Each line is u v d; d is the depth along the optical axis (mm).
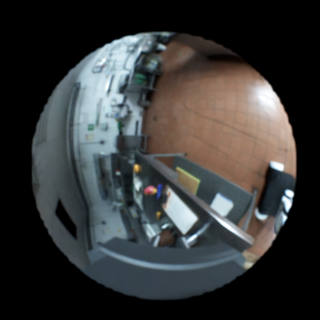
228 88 785
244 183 859
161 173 711
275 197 393
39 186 413
